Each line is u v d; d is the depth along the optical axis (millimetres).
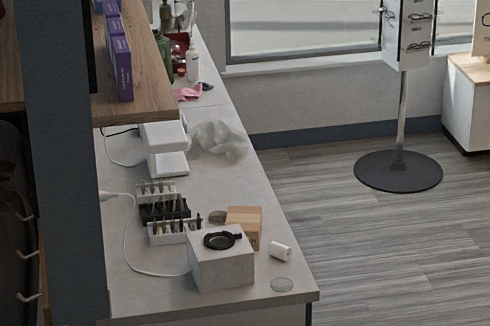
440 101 5614
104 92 2528
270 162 5389
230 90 5319
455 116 5440
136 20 2976
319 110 5483
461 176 5231
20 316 2788
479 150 5426
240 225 2943
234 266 2758
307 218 4885
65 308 2142
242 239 2812
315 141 5561
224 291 2778
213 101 3866
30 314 2816
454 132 5478
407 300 4292
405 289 4362
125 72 2439
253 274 2788
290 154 5467
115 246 2983
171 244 2989
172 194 3188
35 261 2746
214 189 3272
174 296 2760
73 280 2115
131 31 2898
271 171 5302
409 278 4434
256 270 2865
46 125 1944
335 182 5191
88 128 1965
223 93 3930
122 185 3302
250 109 5394
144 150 3458
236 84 5311
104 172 3381
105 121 2415
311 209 4958
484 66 5315
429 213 4913
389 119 5599
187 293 2771
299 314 2798
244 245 2785
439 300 4290
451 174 5251
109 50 2654
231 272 2765
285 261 2903
